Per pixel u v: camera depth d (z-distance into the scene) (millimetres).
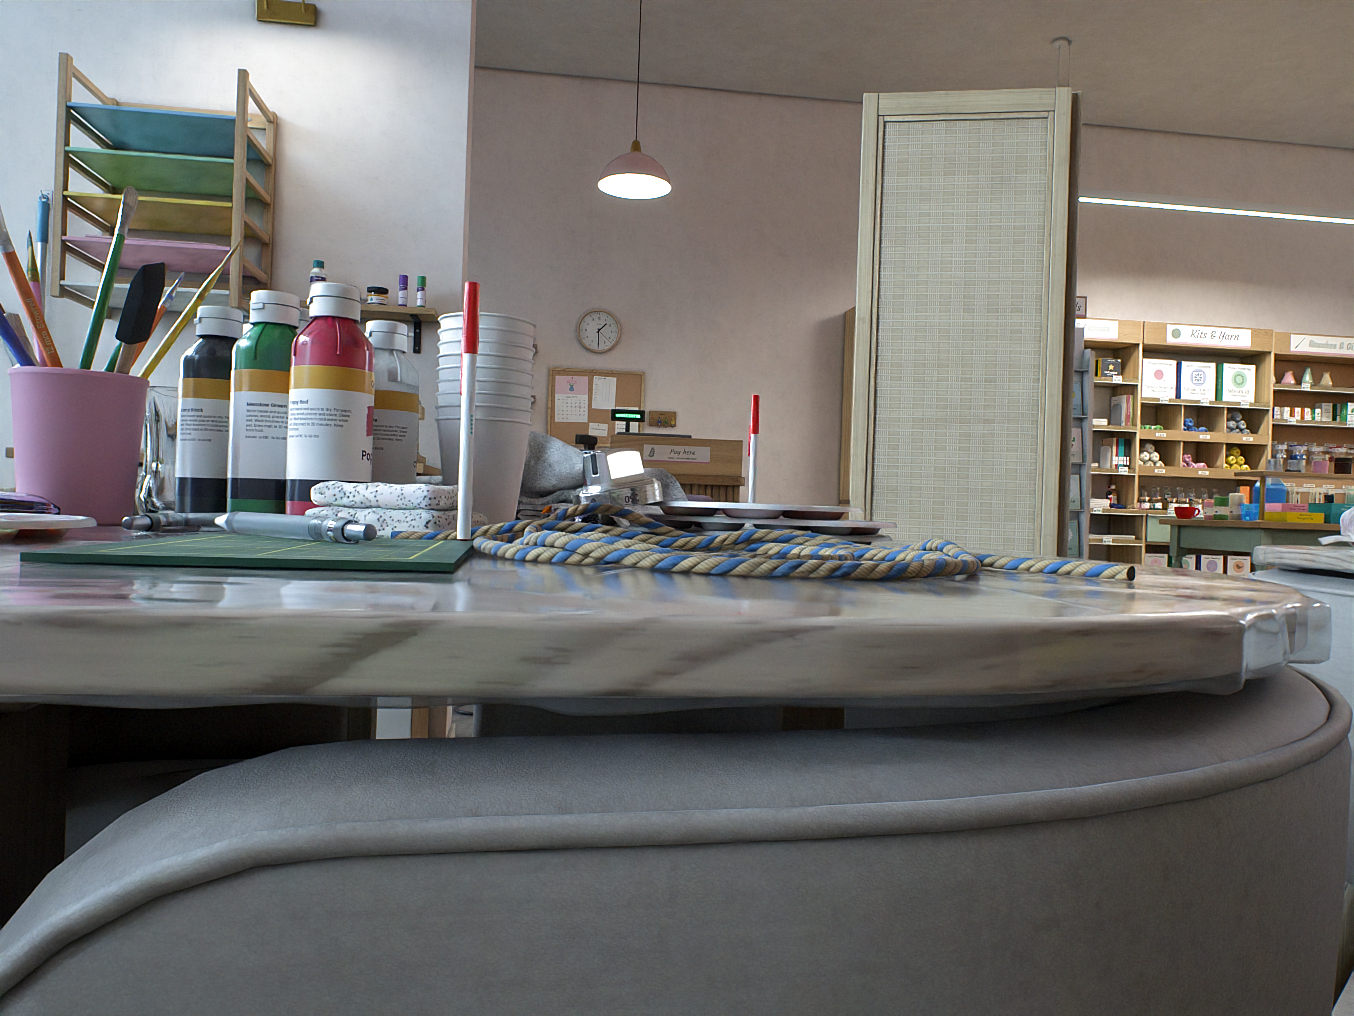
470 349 489
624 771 216
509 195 6302
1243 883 250
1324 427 7104
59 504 609
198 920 185
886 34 5668
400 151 2807
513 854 195
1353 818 1015
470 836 192
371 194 2796
